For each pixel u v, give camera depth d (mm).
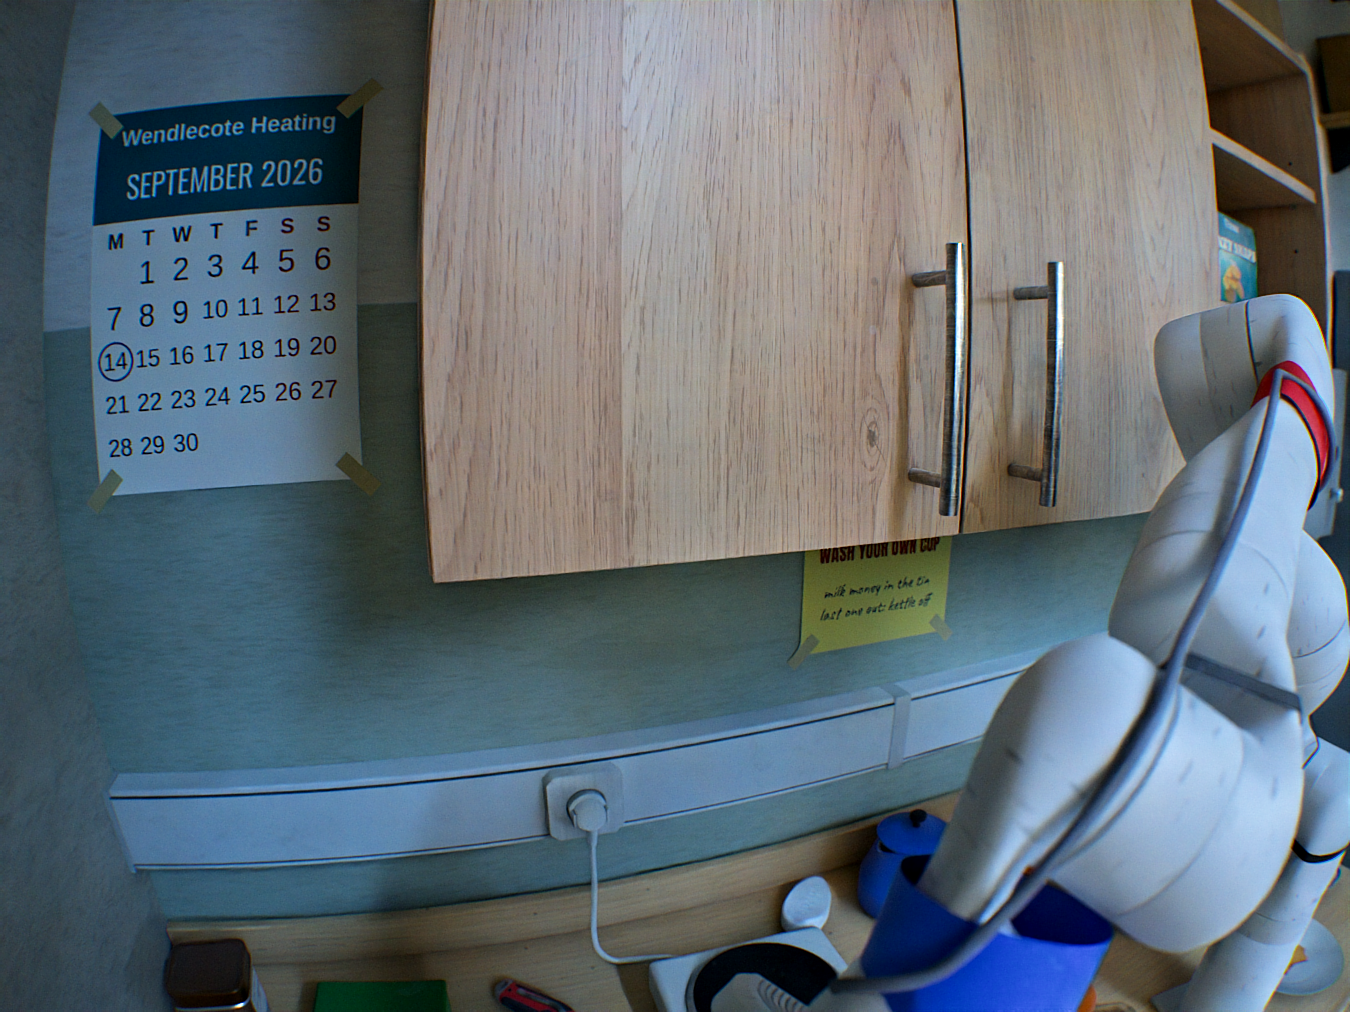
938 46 424
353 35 554
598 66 358
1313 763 449
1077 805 160
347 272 598
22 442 475
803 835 886
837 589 826
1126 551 1009
